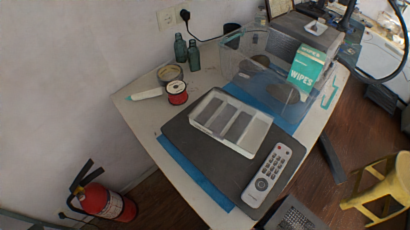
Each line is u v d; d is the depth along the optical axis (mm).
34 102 400
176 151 442
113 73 573
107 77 564
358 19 932
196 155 410
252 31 835
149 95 558
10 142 376
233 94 555
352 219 830
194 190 386
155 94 560
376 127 1257
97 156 729
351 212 862
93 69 508
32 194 523
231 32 653
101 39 471
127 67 602
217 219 342
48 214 643
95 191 644
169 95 525
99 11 413
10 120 353
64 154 582
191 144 429
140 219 967
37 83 383
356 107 1426
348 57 702
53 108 463
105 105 622
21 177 453
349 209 878
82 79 496
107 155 775
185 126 462
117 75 590
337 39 521
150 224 948
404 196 481
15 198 453
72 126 555
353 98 1503
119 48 535
